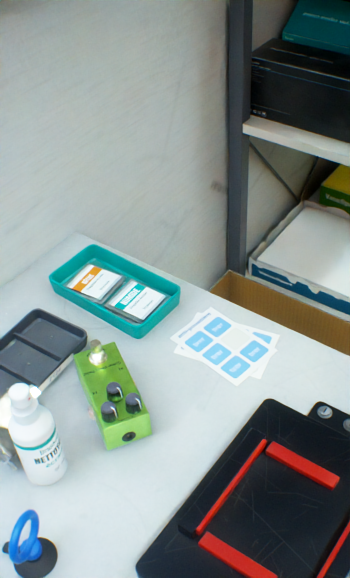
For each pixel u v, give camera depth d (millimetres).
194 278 1126
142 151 853
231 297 1223
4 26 589
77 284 708
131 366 629
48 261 753
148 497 524
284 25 1041
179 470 542
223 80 951
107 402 536
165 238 991
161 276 725
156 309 673
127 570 479
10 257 721
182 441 563
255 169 1160
